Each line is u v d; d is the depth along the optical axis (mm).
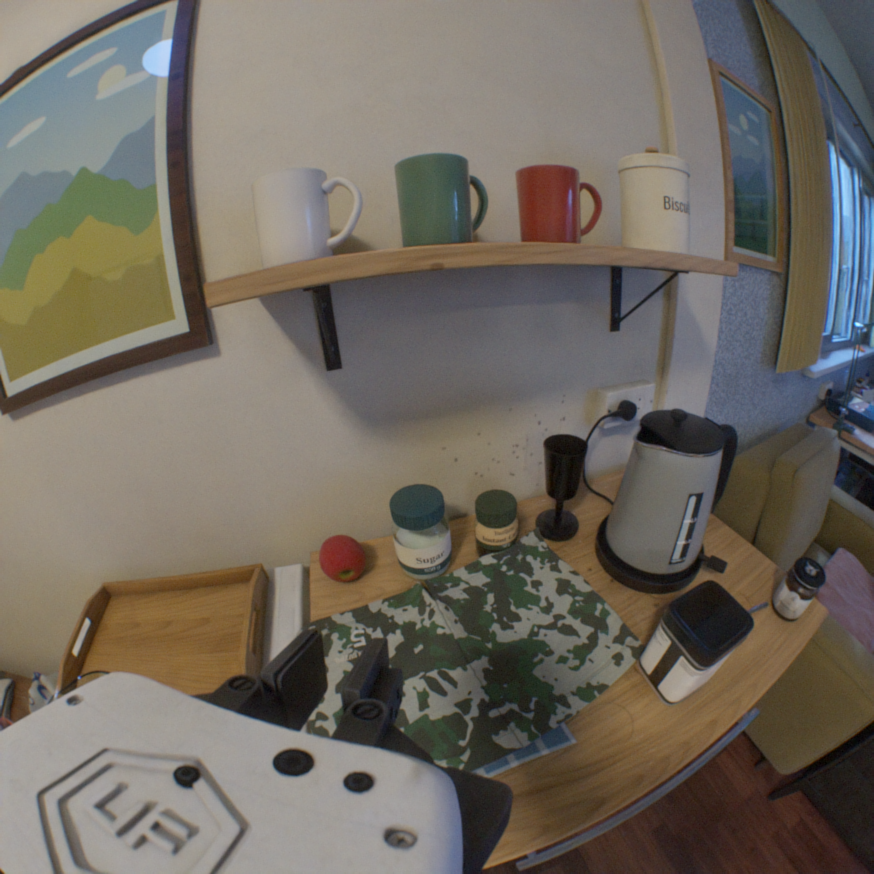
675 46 356
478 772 250
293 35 267
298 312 436
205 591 483
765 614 335
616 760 237
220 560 541
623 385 635
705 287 593
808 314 716
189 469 466
